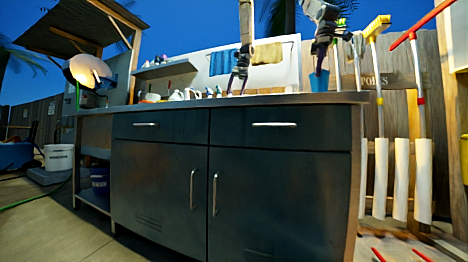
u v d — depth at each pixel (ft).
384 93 2.987
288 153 1.280
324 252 1.113
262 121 1.375
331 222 1.120
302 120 1.259
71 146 4.651
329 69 3.461
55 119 8.858
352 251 1.086
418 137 2.243
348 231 1.114
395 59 2.931
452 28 2.122
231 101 1.451
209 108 1.578
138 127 1.931
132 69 4.921
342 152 1.163
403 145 2.115
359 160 1.135
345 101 1.120
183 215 1.599
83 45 5.832
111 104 4.934
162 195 1.717
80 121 2.832
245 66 1.779
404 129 2.810
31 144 4.867
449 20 2.144
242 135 1.431
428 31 2.719
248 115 1.424
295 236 1.205
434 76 2.650
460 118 2.058
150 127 1.850
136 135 1.936
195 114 1.627
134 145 1.938
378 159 2.274
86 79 3.890
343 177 1.120
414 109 2.326
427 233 2.056
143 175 1.846
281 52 3.044
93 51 6.504
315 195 1.181
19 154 4.569
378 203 2.193
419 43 2.763
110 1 3.621
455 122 2.109
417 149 2.105
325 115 1.199
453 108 2.136
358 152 1.142
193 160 1.597
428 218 1.898
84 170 4.651
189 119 1.649
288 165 1.273
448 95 2.202
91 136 2.630
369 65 3.124
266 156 1.342
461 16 2.100
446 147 2.514
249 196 1.367
